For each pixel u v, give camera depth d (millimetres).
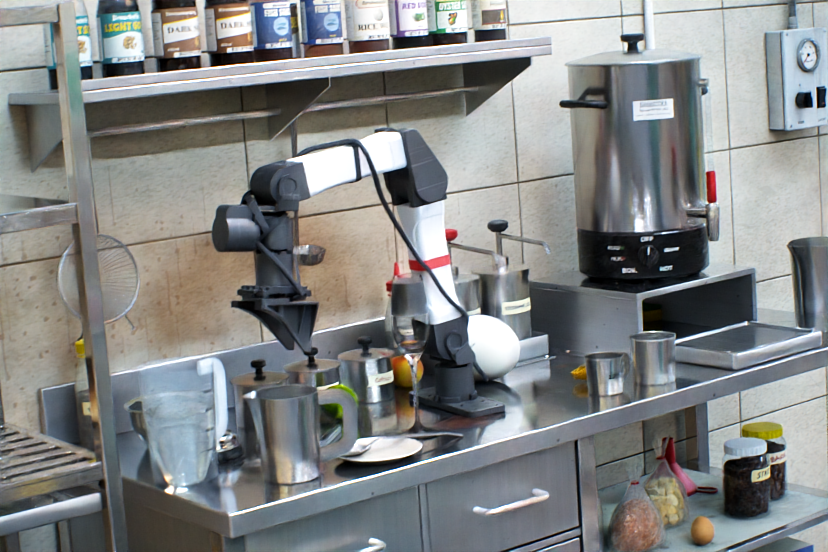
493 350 2947
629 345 3079
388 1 2939
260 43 2766
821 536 4009
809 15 3827
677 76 3084
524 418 2724
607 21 3440
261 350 2970
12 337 2698
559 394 2869
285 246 2612
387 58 2833
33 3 2672
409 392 2911
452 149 3219
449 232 3066
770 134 3774
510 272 3120
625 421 2766
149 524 2515
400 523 2540
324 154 2653
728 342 3057
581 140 3153
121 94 2535
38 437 2534
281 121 2920
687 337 3113
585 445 2757
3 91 2654
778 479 3332
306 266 3037
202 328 2915
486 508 2643
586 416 2713
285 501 2368
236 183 2934
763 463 3239
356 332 3093
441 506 2587
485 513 2607
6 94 2657
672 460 3429
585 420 2710
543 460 2709
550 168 3376
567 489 2747
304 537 2434
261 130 2955
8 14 2221
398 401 2901
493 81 3147
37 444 2500
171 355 2881
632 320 3063
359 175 2676
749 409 3805
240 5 2687
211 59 2710
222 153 2911
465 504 2616
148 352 2854
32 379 2726
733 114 3693
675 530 3198
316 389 2474
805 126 3760
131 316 2828
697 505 3341
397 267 3055
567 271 3427
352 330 3087
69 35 2276
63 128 2304
